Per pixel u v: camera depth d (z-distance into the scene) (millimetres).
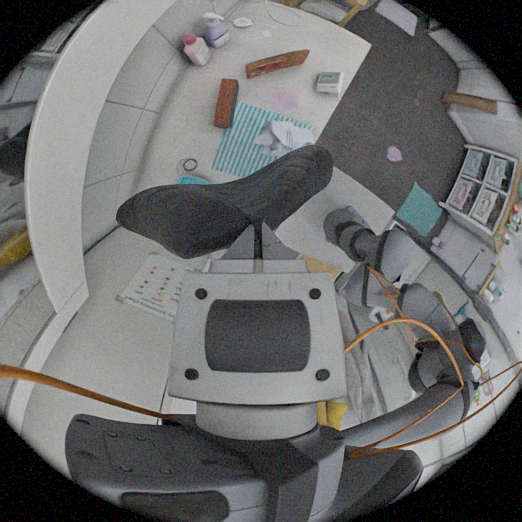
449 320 269
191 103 430
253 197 203
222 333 66
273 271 114
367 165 1254
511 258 529
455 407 70
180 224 107
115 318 320
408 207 1398
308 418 55
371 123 1065
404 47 500
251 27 269
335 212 710
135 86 258
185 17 151
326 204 711
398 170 1241
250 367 65
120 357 259
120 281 402
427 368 226
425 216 1428
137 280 431
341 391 60
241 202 199
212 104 436
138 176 546
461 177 1058
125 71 193
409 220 1463
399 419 124
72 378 167
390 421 129
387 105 950
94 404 155
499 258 683
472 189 991
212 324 69
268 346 64
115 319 318
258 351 64
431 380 201
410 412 122
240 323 69
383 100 932
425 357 254
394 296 376
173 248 103
